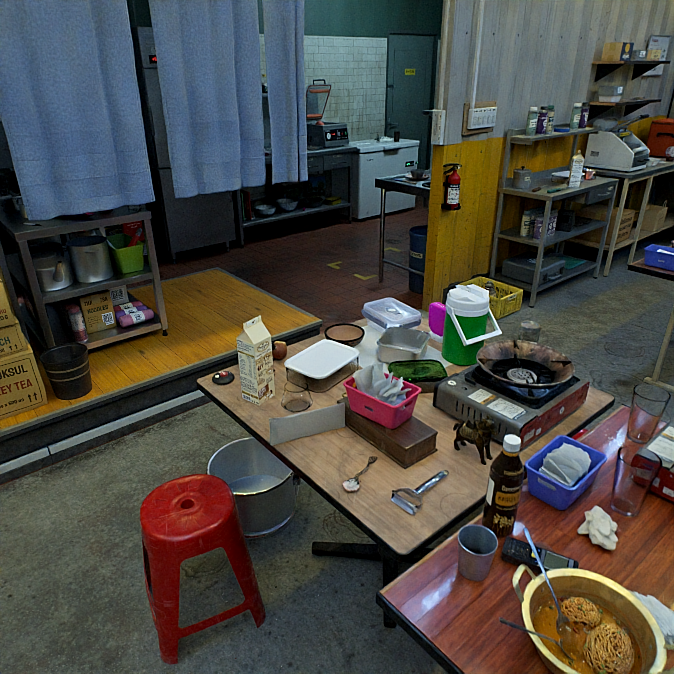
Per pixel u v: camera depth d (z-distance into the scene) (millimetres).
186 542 1570
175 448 2675
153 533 1585
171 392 2903
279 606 1883
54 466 2562
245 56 2648
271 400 1664
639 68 4760
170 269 5080
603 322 3937
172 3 2354
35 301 2679
